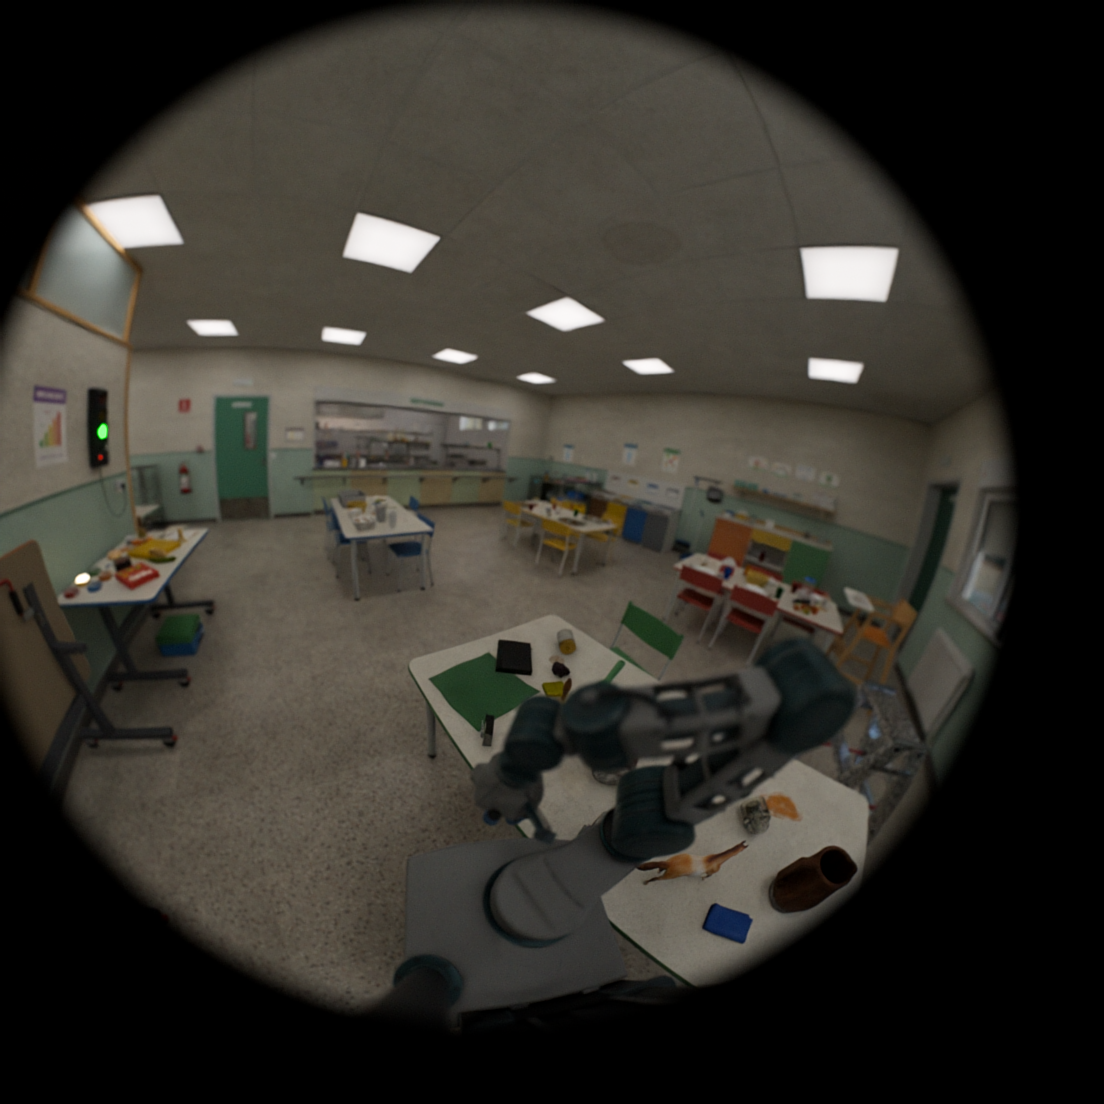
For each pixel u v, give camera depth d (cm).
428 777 104.0
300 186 81.4
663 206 88.8
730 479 392.3
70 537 69.0
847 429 230.0
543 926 15.3
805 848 21.3
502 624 238.8
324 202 99.0
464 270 188.7
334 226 122.5
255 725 105.2
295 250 139.5
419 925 16.8
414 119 54.0
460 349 405.1
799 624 175.9
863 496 220.0
